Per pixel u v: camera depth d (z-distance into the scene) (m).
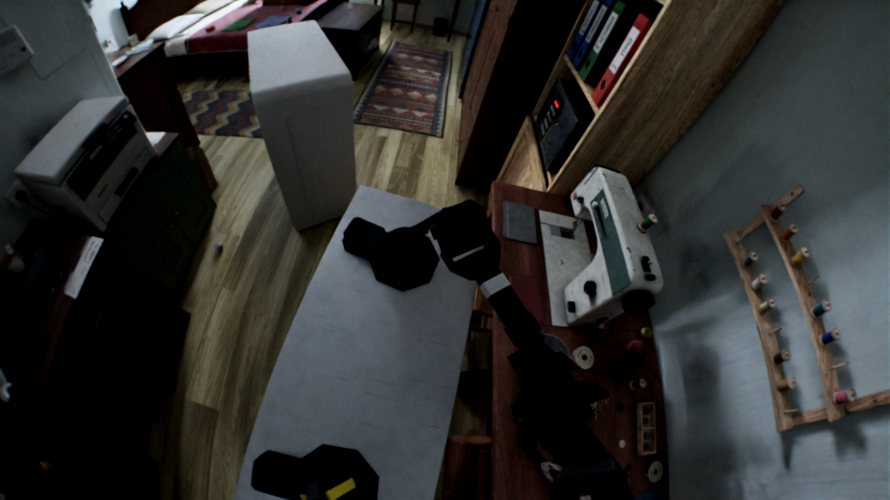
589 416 0.473
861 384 0.188
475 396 1.293
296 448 0.546
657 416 0.659
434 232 0.490
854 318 0.235
